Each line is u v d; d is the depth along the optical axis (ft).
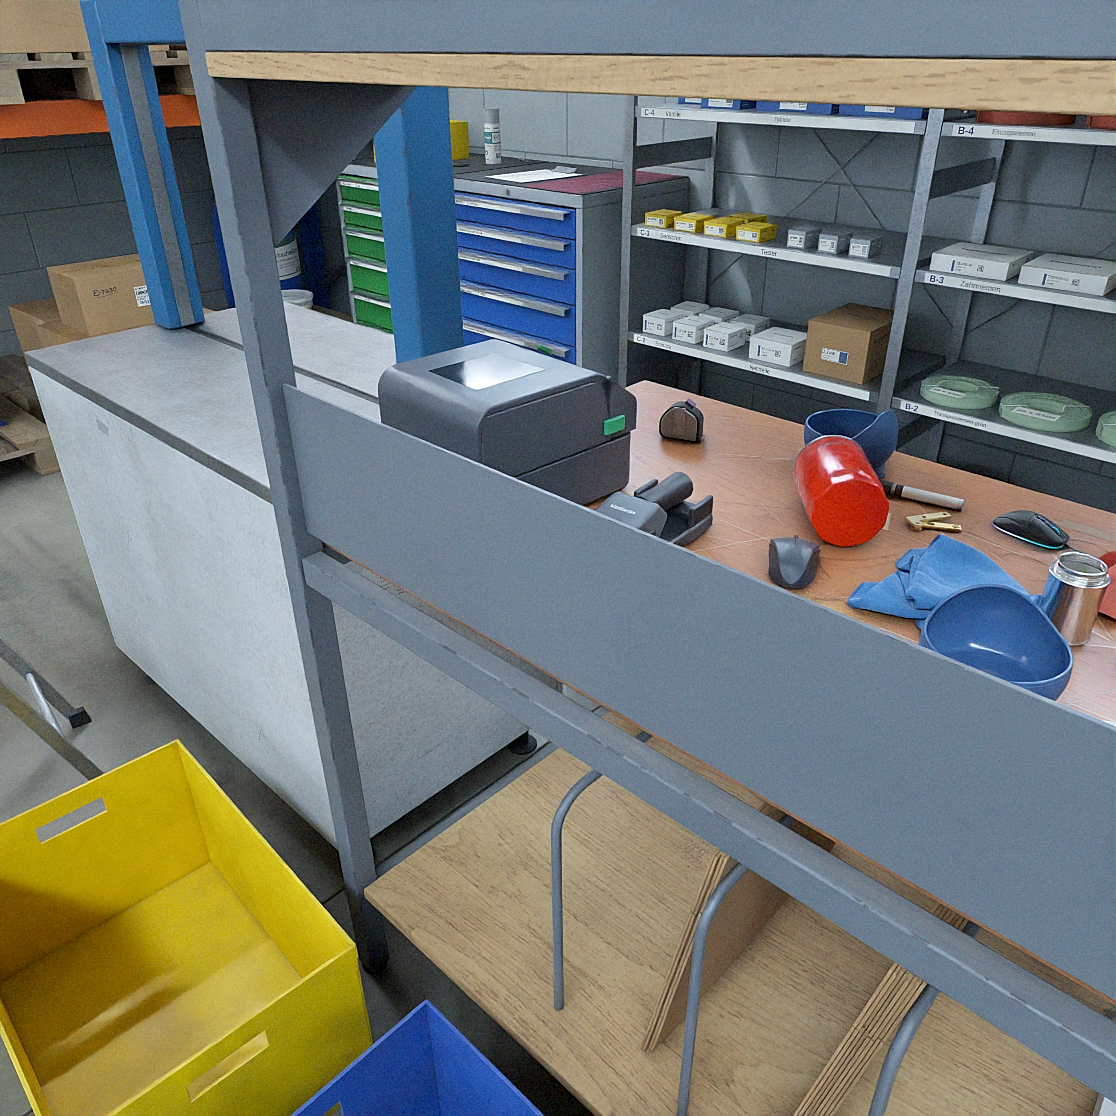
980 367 9.328
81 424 5.967
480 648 3.245
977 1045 4.082
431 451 2.941
